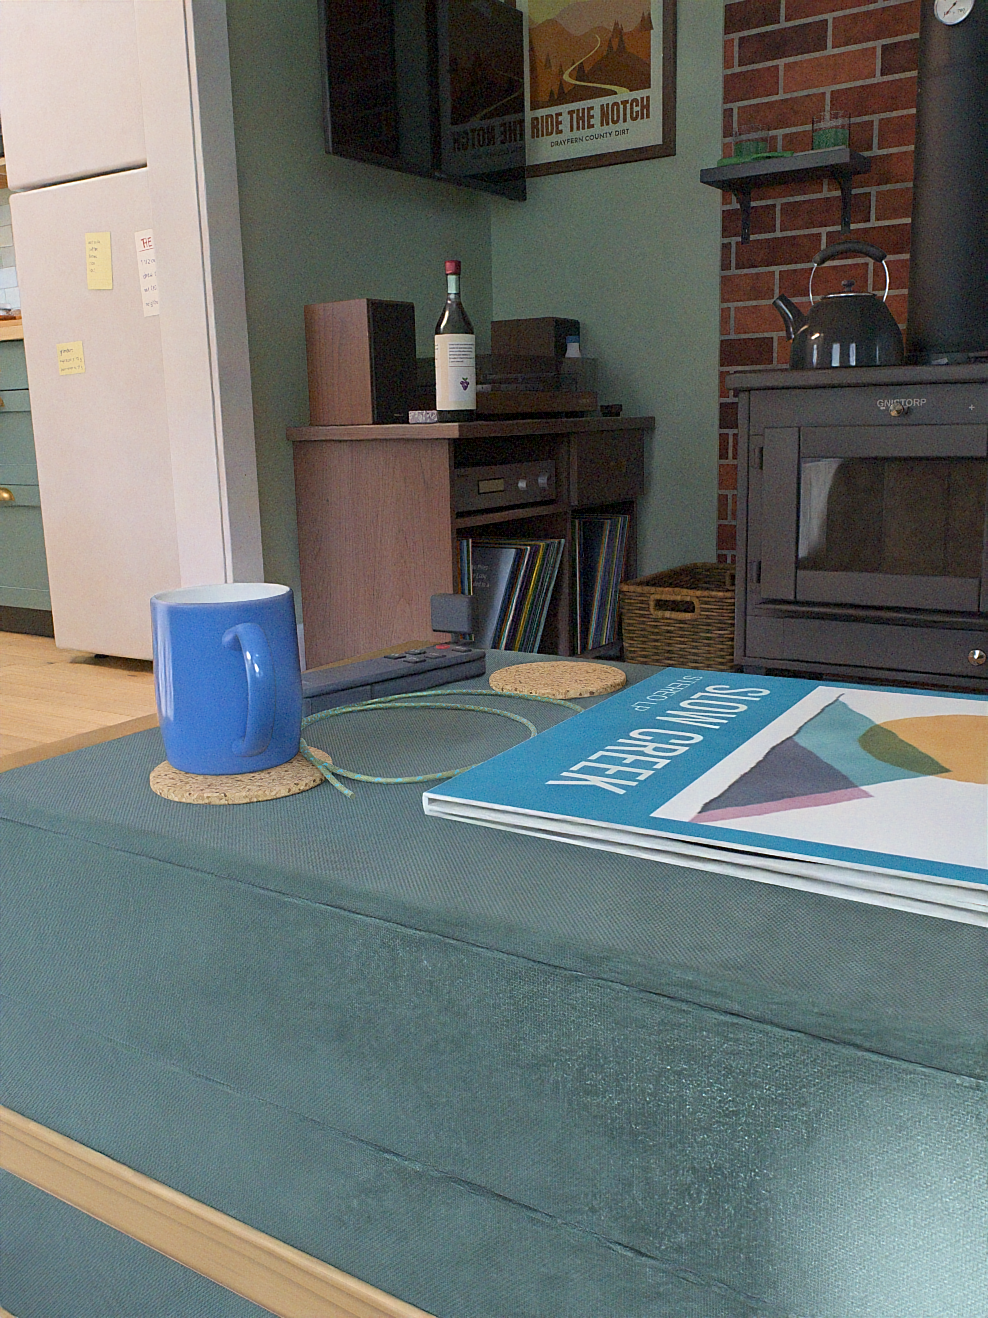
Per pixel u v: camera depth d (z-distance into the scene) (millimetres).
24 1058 673
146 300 2772
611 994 439
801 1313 419
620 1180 453
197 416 2378
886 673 2067
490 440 2725
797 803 541
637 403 2959
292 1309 568
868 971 414
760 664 2194
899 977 409
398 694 838
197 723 629
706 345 2832
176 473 2442
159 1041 599
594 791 566
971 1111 371
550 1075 462
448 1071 492
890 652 2040
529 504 2619
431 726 756
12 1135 683
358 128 2370
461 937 475
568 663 905
